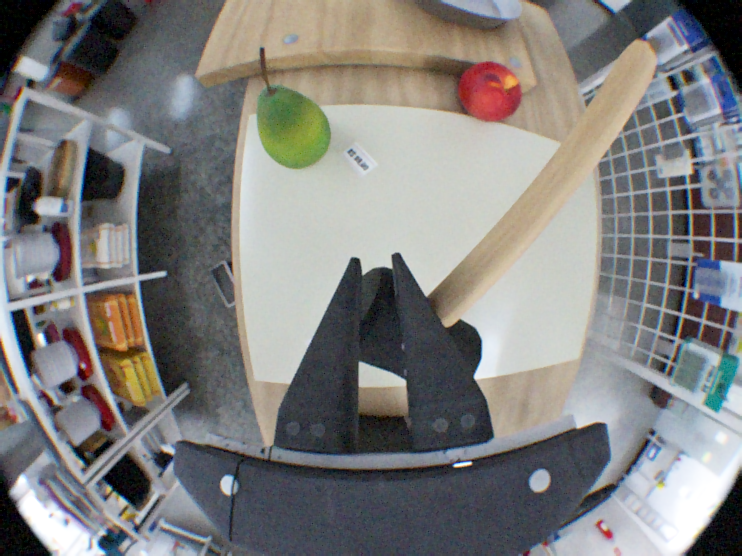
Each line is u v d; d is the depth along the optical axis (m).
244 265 0.225
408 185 0.218
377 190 0.218
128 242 0.760
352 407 0.067
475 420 0.052
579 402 1.296
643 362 1.312
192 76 0.864
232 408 1.189
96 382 0.521
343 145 0.210
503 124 0.208
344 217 0.221
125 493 0.493
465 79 0.162
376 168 0.215
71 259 0.438
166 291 1.069
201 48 0.823
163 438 0.950
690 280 1.043
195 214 1.014
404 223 0.223
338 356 0.075
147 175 0.956
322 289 0.231
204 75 0.163
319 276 0.229
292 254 0.225
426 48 0.167
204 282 1.069
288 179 0.213
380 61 0.188
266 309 0.232
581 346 0.255
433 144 0.212
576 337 0.251
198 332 1.110
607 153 0.999
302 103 0.136
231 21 0.147
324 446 0.052
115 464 0.465
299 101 0.133
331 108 0.203
